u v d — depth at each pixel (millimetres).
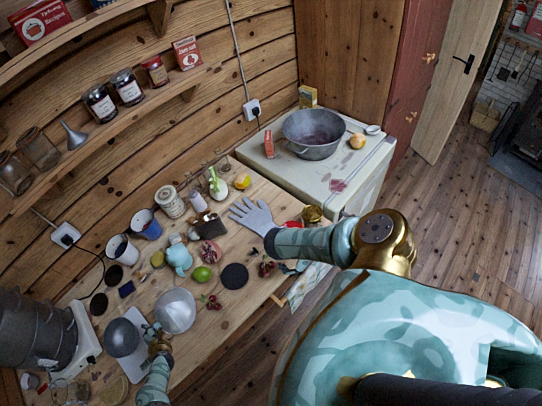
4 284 588
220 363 1297
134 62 624
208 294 769
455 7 1028
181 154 992
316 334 200
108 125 565
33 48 301
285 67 1123
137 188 911
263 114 1214
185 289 784
